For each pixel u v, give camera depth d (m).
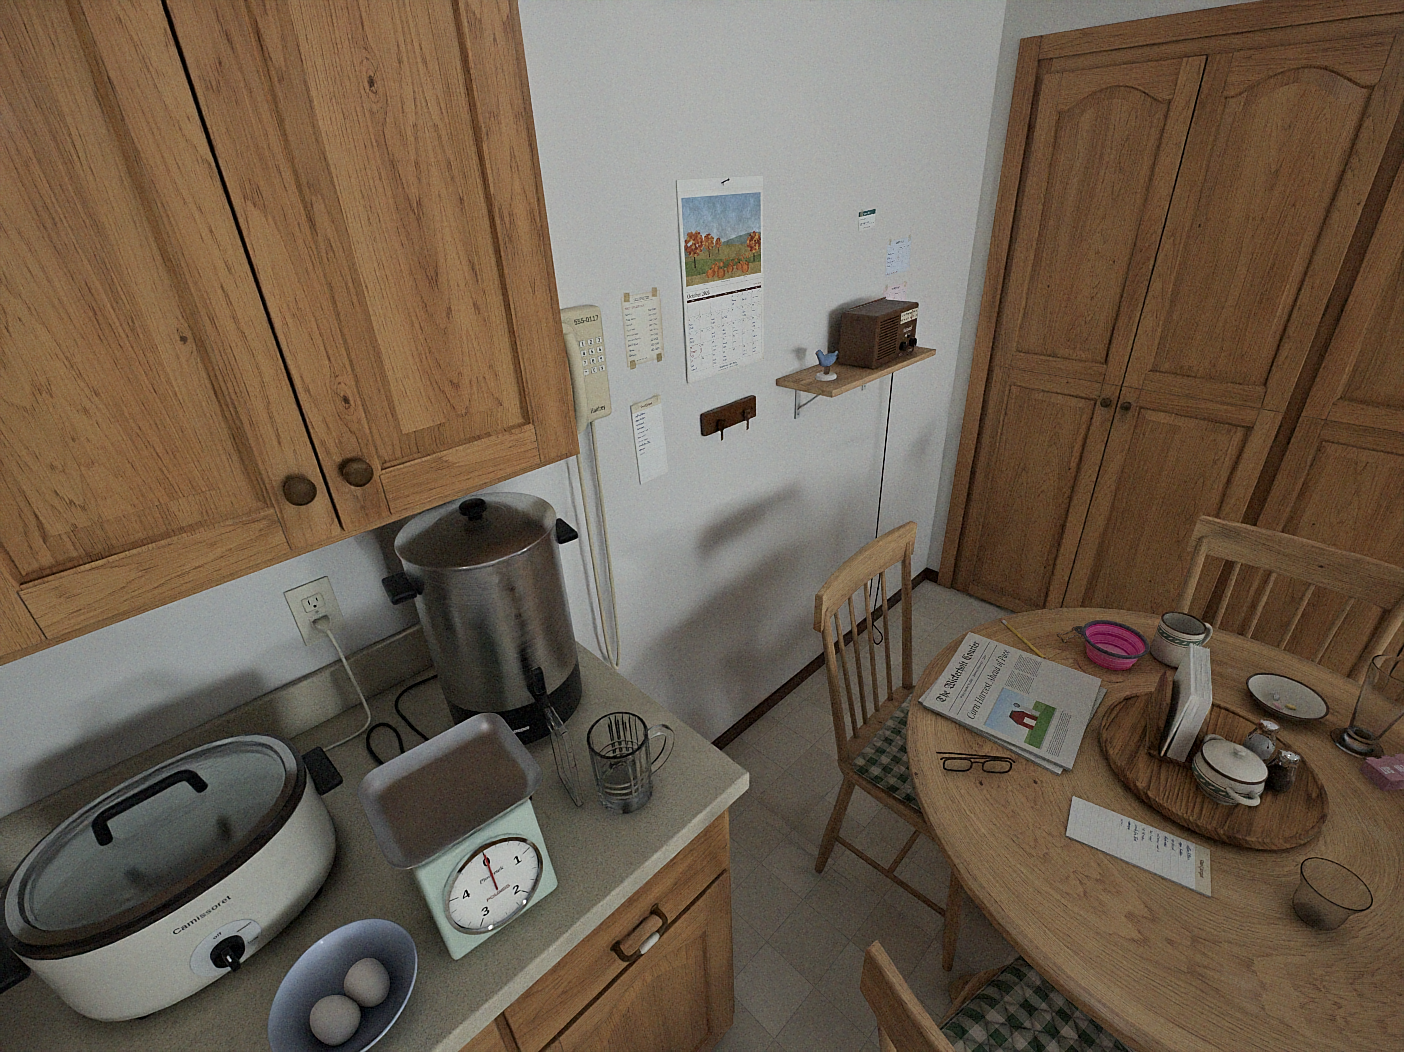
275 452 0.685
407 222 0.707
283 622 1.056
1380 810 1.048
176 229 0.571
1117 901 0.946
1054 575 2.547
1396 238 1.569
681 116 1.291
